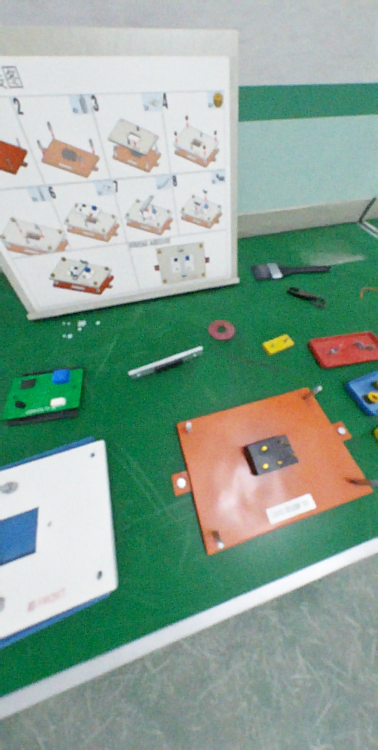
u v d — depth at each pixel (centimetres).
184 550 21.9
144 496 24.5
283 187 48.9
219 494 23.6
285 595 71.6
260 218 52.3
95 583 19.3
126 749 56.0
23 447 27.2
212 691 61.1
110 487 24.9
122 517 23.4
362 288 45.0
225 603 19.9
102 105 27.2
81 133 28.0
